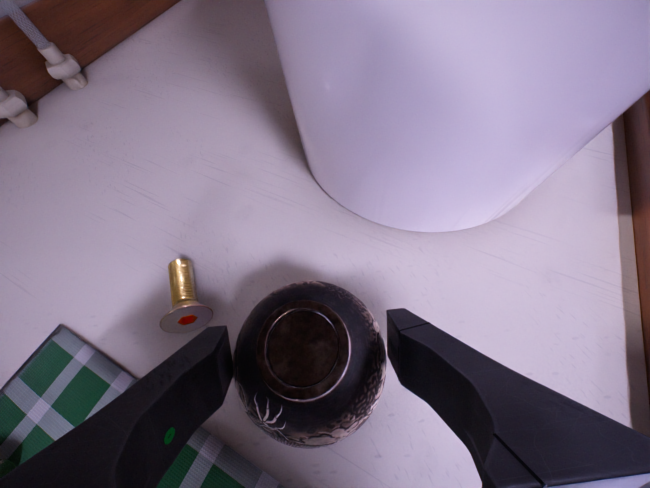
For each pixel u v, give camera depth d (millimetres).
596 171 232
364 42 103
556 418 70
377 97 120
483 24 84
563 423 68
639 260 190
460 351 97
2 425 164
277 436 110
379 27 96
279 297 128
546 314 178
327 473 146
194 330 187
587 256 196
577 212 214
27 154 287
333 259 207
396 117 125
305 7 109
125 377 172
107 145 286
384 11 91
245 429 158
